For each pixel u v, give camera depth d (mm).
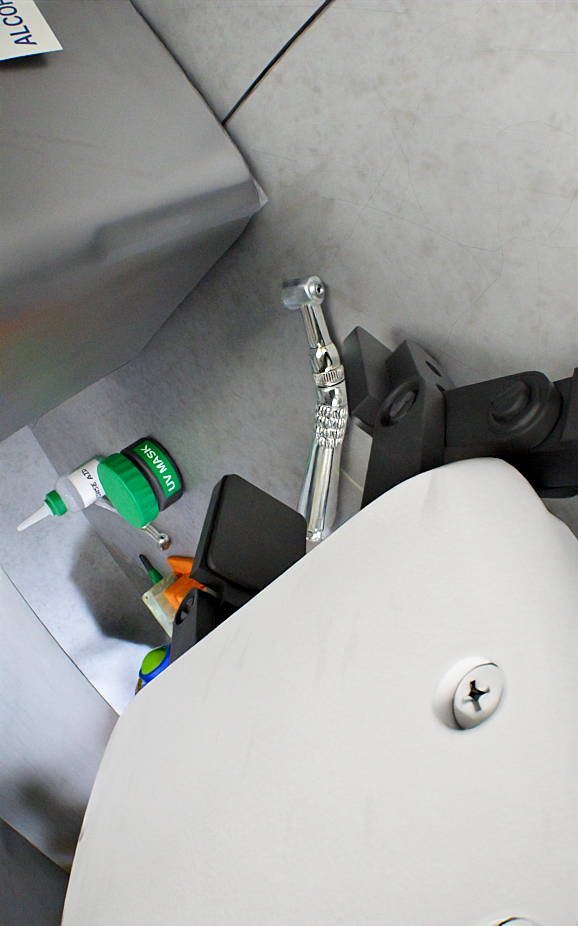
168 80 118
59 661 503
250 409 199
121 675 510
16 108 88
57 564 495
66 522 509
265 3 98
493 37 74
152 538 384
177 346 212
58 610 485
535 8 64
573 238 88
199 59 121
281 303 157
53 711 485
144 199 106
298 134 117
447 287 116
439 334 124
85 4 105
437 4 75
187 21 114
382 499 56
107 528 474
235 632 66
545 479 65
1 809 417
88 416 339
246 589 121
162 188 109
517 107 80
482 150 91
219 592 118
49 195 90
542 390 60
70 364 157
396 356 107
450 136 93
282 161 126
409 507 50
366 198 116
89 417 339
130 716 83
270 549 134
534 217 92
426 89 90
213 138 123
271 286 156
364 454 168
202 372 209
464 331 119
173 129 115
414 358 101
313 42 98
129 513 275
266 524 140
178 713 62
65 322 115
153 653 394
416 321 127
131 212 104
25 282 90
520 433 59
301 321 155
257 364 181
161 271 129
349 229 125
